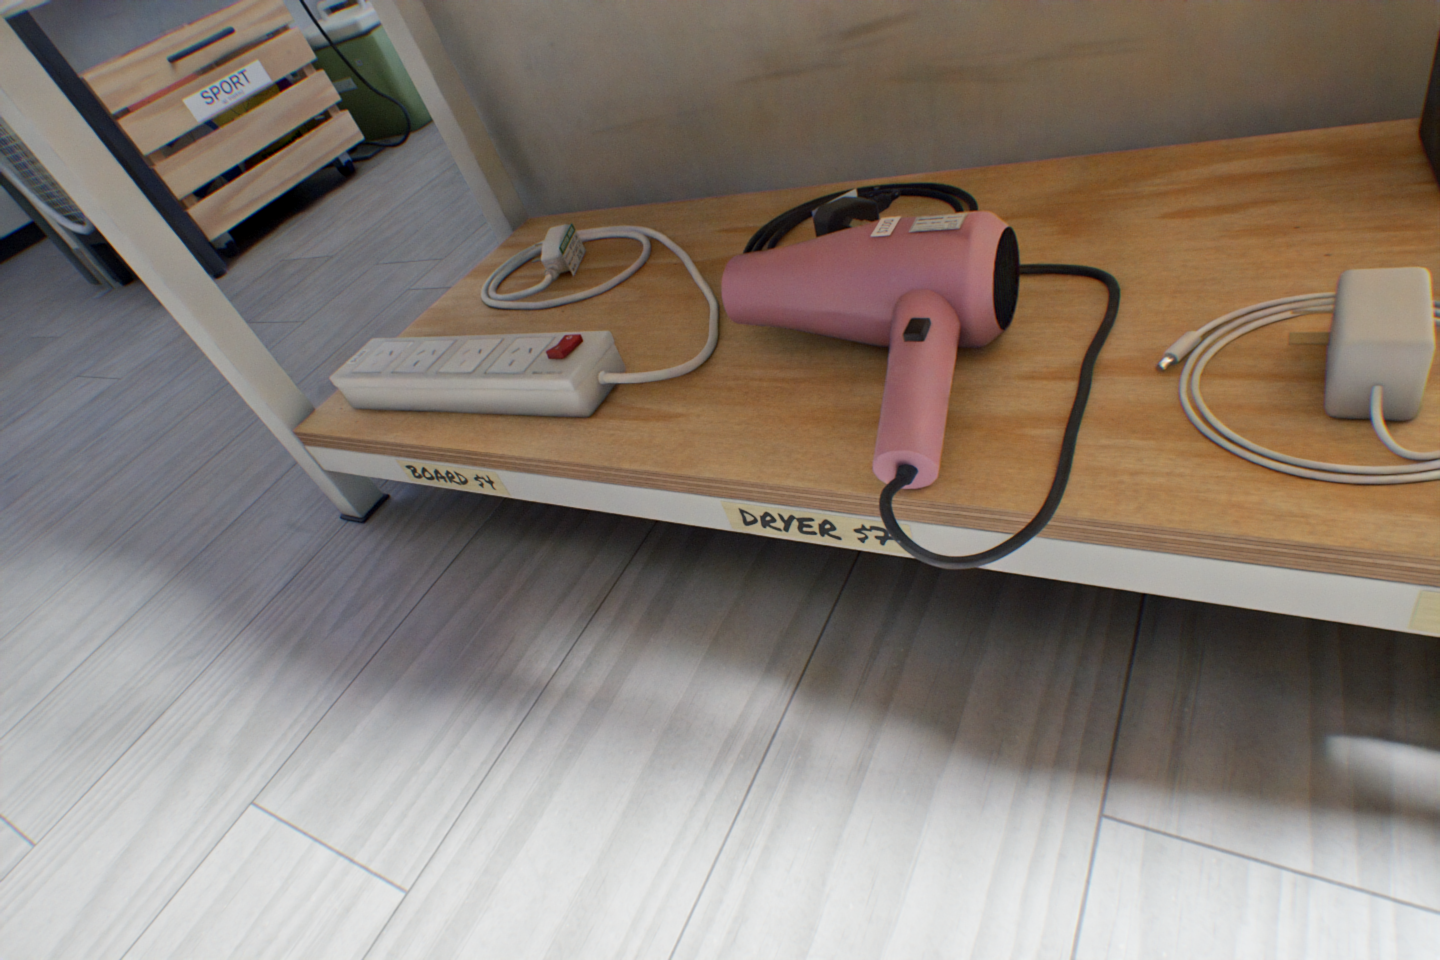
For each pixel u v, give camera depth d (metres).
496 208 0.955
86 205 0.637
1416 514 0.342
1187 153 0.603
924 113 0.713
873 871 0.428
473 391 0.648
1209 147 0.599
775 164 0.814
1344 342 0.365
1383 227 0.475
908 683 0.500
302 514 0.895
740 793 0.484
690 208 0.841
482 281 0.885
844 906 0.420
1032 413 0.460
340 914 0.515
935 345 0.459
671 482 0.538
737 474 0.507
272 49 1.795
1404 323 0.360
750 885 0.443
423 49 0.847
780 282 0.542
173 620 0.826
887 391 0.456
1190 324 0.470
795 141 0.787
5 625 0.935
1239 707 0.427
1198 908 0.370
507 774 0.550
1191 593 0.399
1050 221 0.598
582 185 0.948
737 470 0.510
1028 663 0.484
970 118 0.698
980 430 0.464
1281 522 0.360
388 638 0.694
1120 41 0.610
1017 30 0.636
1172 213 0.555
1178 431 0.416
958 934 0.394
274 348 1.309
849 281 0.506
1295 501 0.365
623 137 0.875
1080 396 0.448
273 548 0.863
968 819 0.431
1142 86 0.624
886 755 0.472
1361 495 0.356
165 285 0.672
